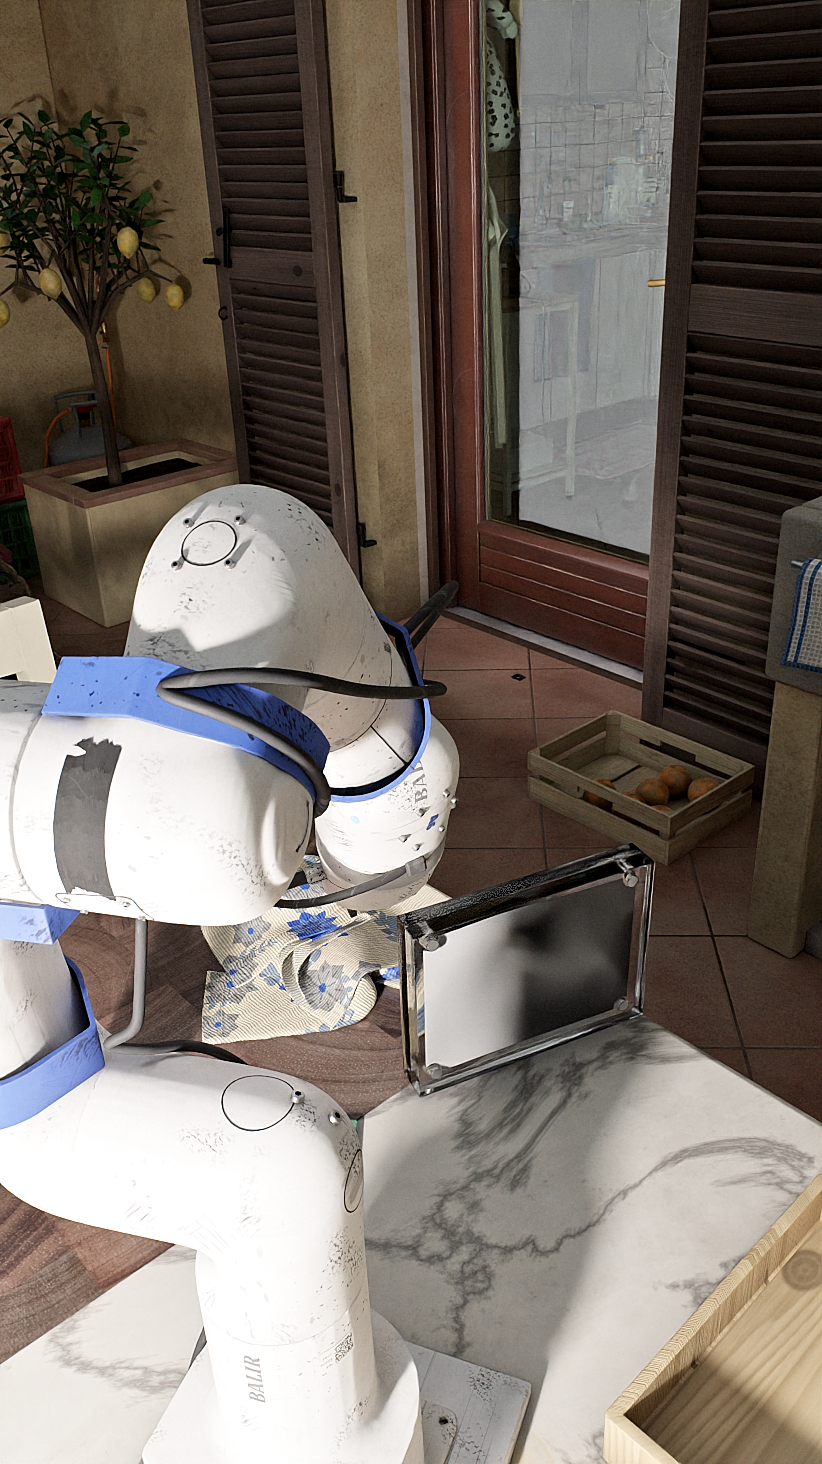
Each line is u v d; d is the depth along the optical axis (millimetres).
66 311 3572
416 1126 879
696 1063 924
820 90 2045
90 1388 708
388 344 3339
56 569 3909
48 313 4314
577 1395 692
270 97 3113
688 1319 688
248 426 3697
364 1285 558
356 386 3406
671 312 2425
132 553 3739
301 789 407
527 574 3517
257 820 385
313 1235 500
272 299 3399
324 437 3476
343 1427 570
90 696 394
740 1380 687
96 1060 524
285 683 396
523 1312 740
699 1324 685
